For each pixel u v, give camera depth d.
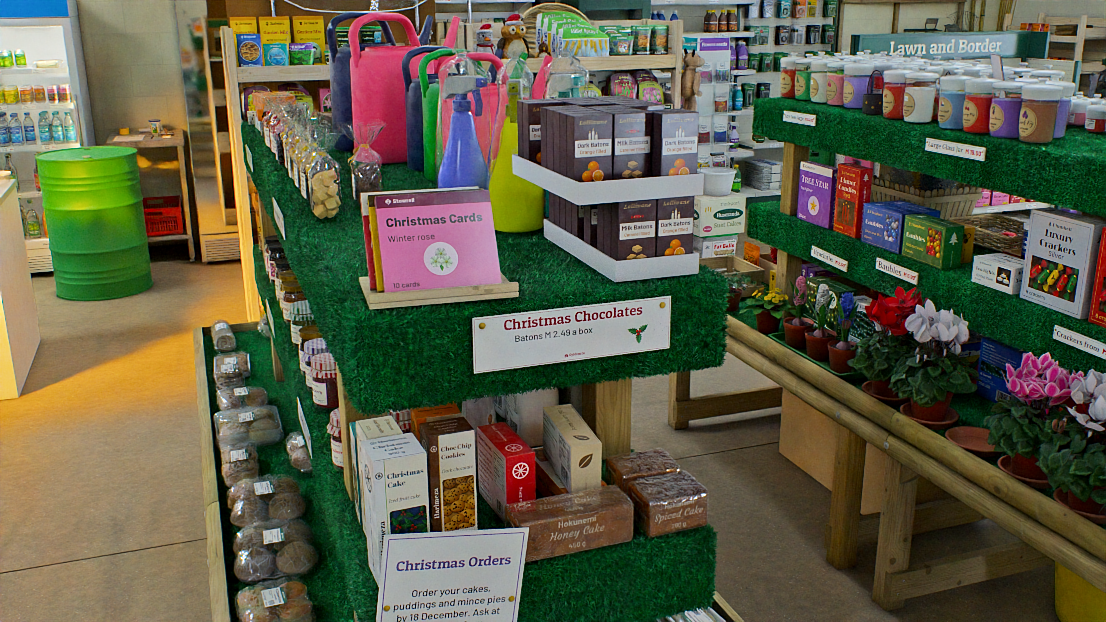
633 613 1.582
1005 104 2.764
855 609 3.162
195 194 7.103
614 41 5.613
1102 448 2.358
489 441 1.631
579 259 1.572
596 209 1.528
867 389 3.200
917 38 6.424
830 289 3.615
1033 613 3.134
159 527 3.683
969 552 3.221
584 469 1.587
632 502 1.605
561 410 1.706
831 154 6.584
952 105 2.960
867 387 3.203
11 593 3.283
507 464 1.574
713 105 6.270
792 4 9.027
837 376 3.290
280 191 2.163
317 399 2.053
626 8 8.109
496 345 1.371
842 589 3.268
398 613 1.434
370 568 1.488
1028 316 2.738
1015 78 2.774
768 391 4.559
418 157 2.346
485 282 1.377
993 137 2.850
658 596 1.583
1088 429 2.456
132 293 6.539
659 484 1.605
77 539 3.606
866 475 3.683
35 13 6.532
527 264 1.550
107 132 7.485
